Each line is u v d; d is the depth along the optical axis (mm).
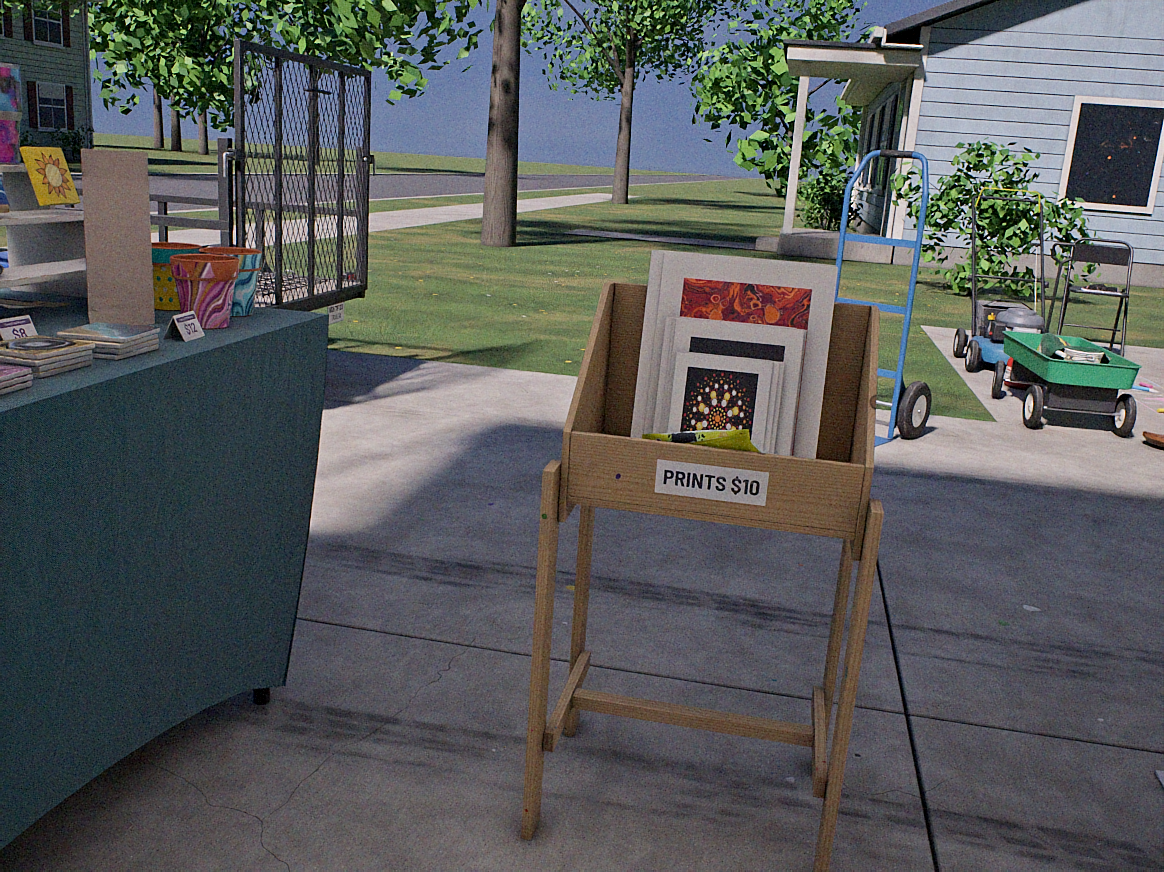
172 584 1553
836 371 1691
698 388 1634
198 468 1570
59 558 1279
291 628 2006
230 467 1666
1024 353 4992
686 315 1679
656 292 1692
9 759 1252
